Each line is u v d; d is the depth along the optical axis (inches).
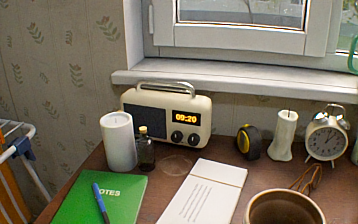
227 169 20.39
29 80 29.96
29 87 30.48
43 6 24.89
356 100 20.35
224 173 19.95
